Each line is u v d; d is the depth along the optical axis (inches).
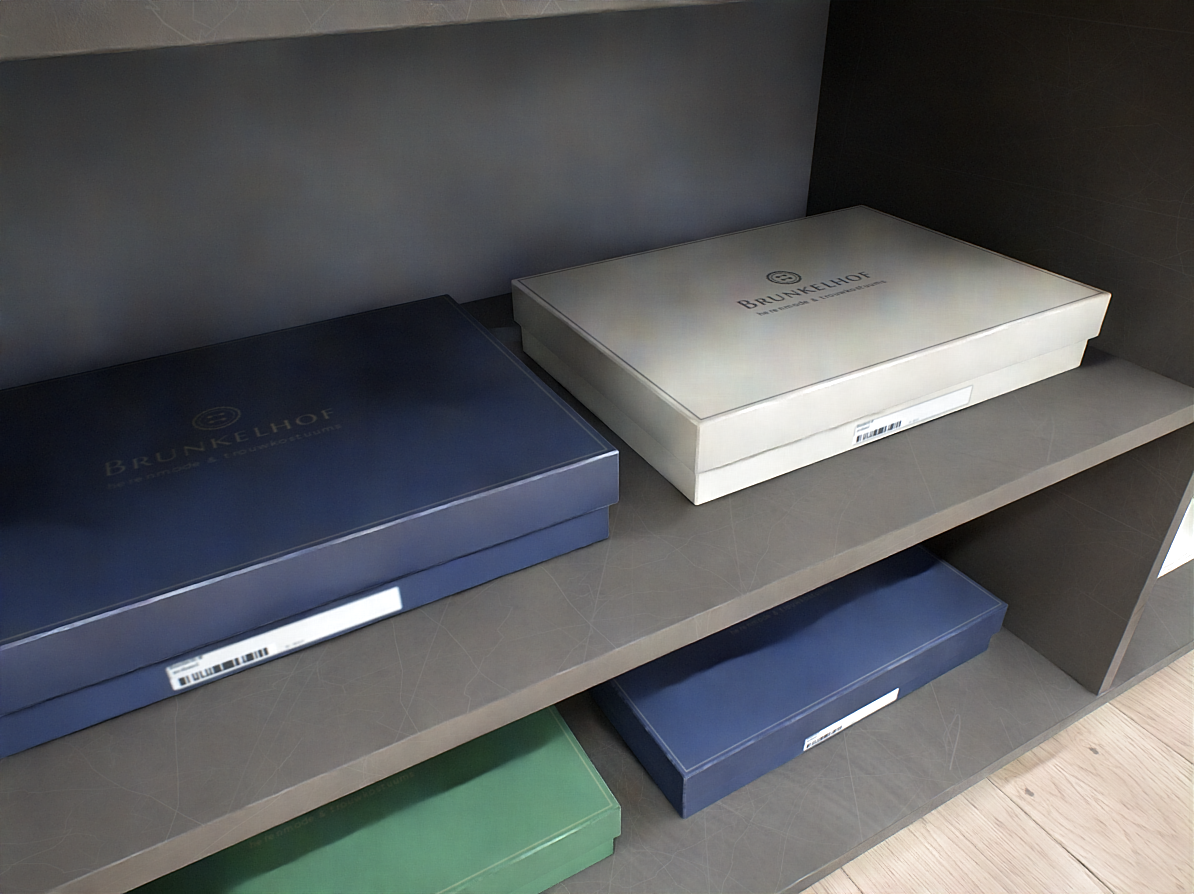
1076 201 26.61
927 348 22.12
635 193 32.74
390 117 27.07
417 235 29.30
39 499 17.14
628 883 25.46
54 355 25.55
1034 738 29.65
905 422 23.18
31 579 15.09
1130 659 32.51
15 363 25.15
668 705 27.98
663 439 20.74
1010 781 33.53
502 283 31.75
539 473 17.61
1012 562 32.73
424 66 26.86
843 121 34.04
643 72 30.57
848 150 34.23
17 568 15.35
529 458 18.09
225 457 18.32
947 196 30.72
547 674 16.22
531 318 25.99
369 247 28.68
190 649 15.42
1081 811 32.39
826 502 20.66
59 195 23.75
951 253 27.89
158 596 14.67
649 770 28.46
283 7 8.58
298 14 8.67
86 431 19.34
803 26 32.93
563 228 31.93
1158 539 27.32
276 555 15.53
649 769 28.44
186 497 17.11
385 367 21.74
